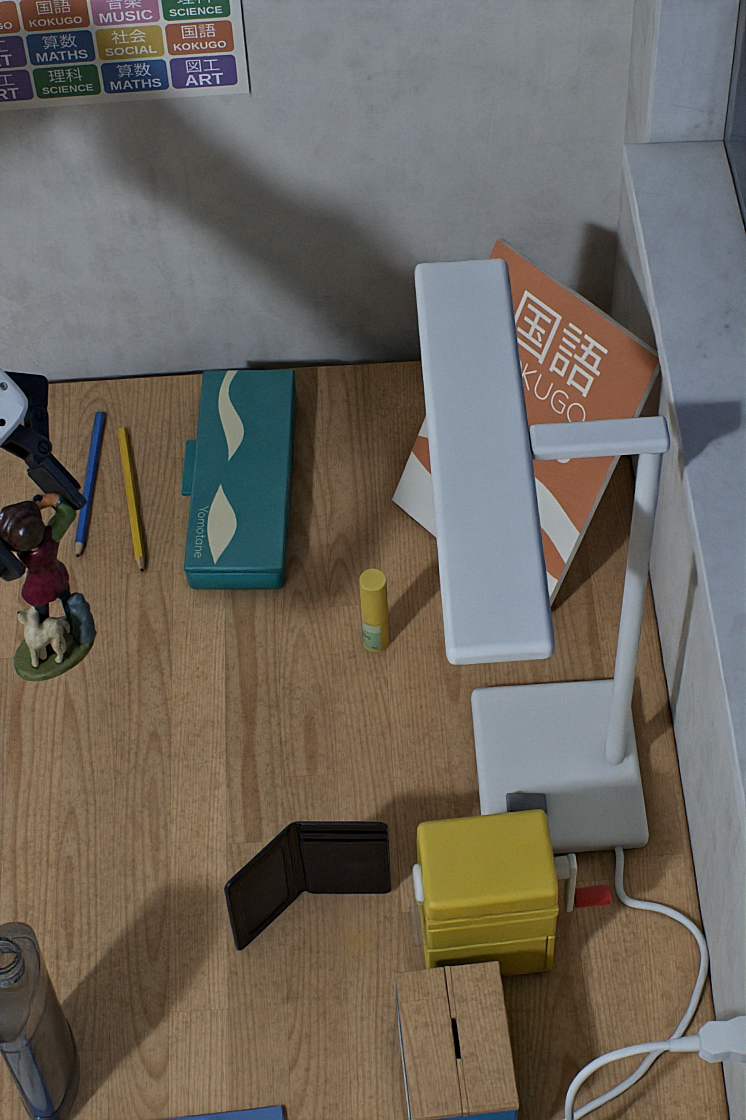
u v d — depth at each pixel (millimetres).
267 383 1801
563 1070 1437
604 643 1660
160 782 1594
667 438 1260
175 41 1586
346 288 1822
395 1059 1447
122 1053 1456
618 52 1620
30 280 1792
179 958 1501
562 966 1487
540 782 1562
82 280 1796
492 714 1601
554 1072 1436
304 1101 1430
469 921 1402
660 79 1460
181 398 1836
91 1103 1433
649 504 1312
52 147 1670
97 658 1668
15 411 1271
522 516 1225
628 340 1555
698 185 1478
